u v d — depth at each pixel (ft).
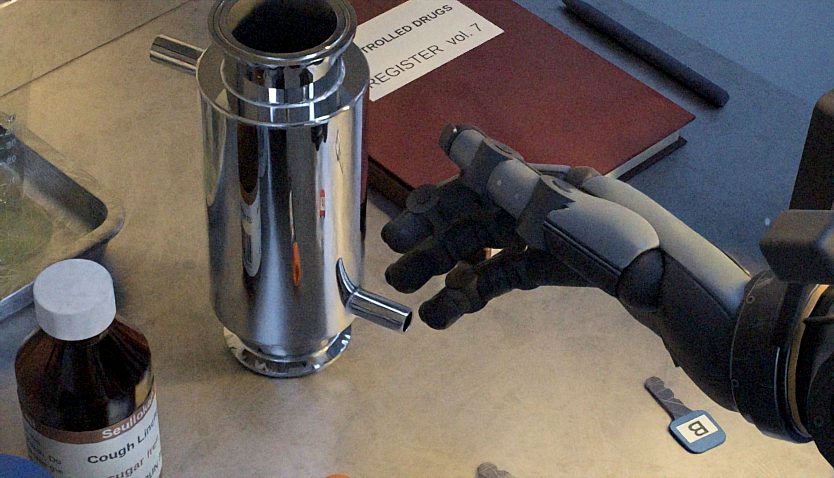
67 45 3.293
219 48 2.342
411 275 2.348
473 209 2.307
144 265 2.913
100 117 3.202
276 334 2.636
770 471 2.628
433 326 2.386
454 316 2.384
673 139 3.186
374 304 2.648
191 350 2.772
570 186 2.158
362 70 2.452
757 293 1.988
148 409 2.412
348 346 2.791
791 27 7.849
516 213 2.165
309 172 2.424
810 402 1.681
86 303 2.264
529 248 2.388
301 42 2.505
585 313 2.866
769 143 3.216
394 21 3.357
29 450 2.444
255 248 2.521
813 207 2.861
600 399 2.725
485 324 2.839
